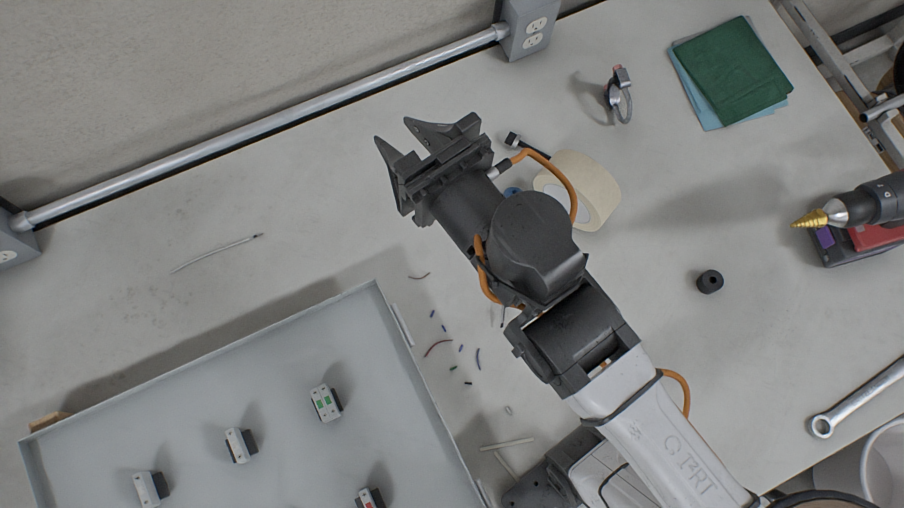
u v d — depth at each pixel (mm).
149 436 840
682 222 1030
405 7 994
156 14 790
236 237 986
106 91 865
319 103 980
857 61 2157
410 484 840
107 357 927
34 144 891
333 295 969
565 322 535
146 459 832
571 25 1122
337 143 1038
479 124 564
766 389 962
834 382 971
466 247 565
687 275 1006
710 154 1066
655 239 1020
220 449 840
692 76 1090
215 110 1004
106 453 832
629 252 1012
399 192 582
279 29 911
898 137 1276
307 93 1075
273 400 860
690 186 1048
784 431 947
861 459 1572
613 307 538
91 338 934
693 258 1014
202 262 973
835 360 980
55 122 872
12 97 802
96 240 974
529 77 1089
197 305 955
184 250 977
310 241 991
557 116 1072
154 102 926
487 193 564
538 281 487
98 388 915
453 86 1077
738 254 1020
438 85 1076
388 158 597
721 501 500
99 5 742
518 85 1084
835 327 994
